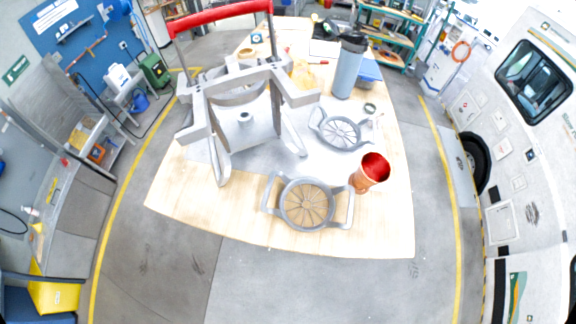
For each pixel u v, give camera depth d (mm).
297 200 421
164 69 1844
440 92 1849
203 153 492
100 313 561
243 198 423
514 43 581
